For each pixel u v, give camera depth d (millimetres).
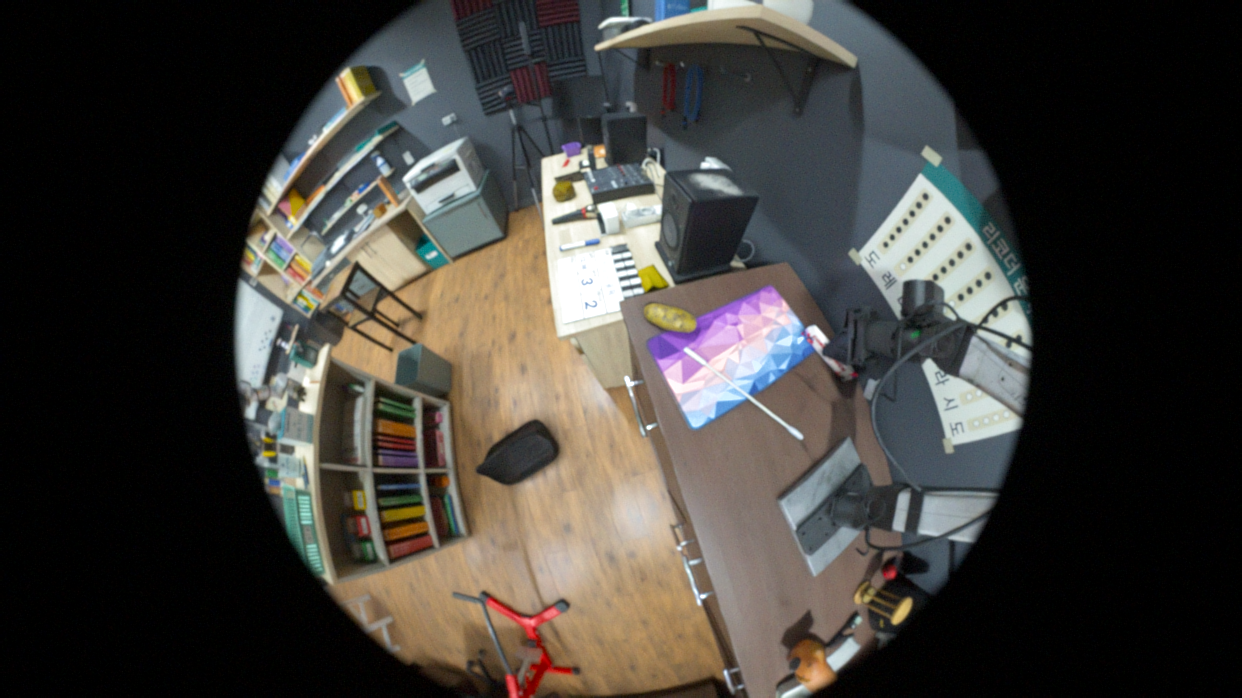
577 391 1244
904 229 193
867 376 343
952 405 141
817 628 129
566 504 974
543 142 1573
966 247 92
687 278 614
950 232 112
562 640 559
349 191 916
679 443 341
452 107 950
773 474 304
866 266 297
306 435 238
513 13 462
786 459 313
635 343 421
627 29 396
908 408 239
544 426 1066
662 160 1009
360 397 563
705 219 447
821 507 247
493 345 1390
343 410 545
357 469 408
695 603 685
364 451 487
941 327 125
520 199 2011
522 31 436
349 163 629
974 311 99
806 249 441
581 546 870
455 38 460
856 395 345
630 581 775
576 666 450
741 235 519
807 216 401
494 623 565
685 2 175
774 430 337
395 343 1441
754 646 142
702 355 402
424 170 1001
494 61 767
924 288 159
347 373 528
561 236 740
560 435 1138
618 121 742
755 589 211
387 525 462
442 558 743
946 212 107
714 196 402
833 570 194
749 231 629
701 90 475
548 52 846
